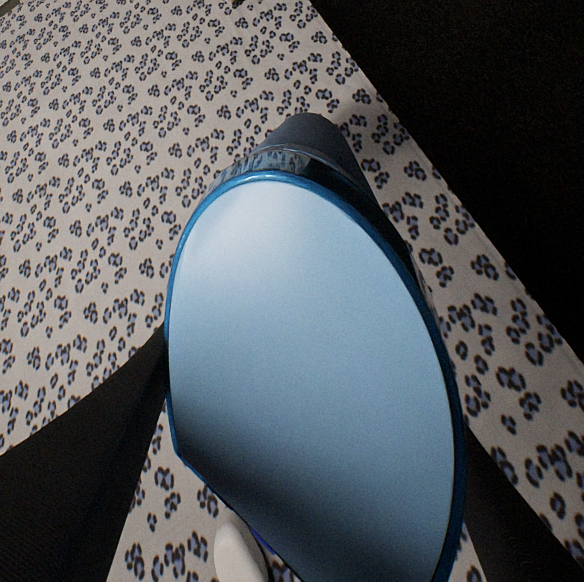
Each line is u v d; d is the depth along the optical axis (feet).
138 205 1.427
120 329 1.252
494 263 1.043
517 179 3.282
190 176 1.416
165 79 1.648
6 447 1.198
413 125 3.729
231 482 0.174
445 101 3.740
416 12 4.248
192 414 0.190
